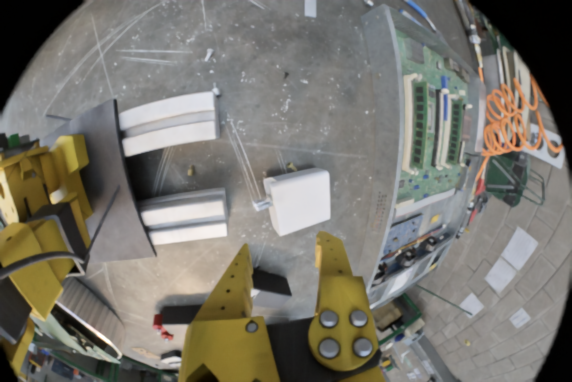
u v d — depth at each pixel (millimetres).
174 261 212
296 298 331
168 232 146
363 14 80
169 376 2483
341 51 115
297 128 162
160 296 242
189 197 157
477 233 771
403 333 1559
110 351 257
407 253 336
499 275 555
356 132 177
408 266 332
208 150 153
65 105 57
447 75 122
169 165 148
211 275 242
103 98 81
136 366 1912
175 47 82
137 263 197
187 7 55
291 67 122
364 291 53
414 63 116
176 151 143
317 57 118
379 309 1887
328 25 94
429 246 343
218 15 71
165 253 202
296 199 170
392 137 157
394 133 151
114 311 236
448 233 397
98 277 186
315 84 137
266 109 144
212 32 83
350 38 104
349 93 147
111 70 67
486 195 422
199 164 158
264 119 150
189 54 92
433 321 1513
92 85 65
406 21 62
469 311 893
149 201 149
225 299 68
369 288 315
